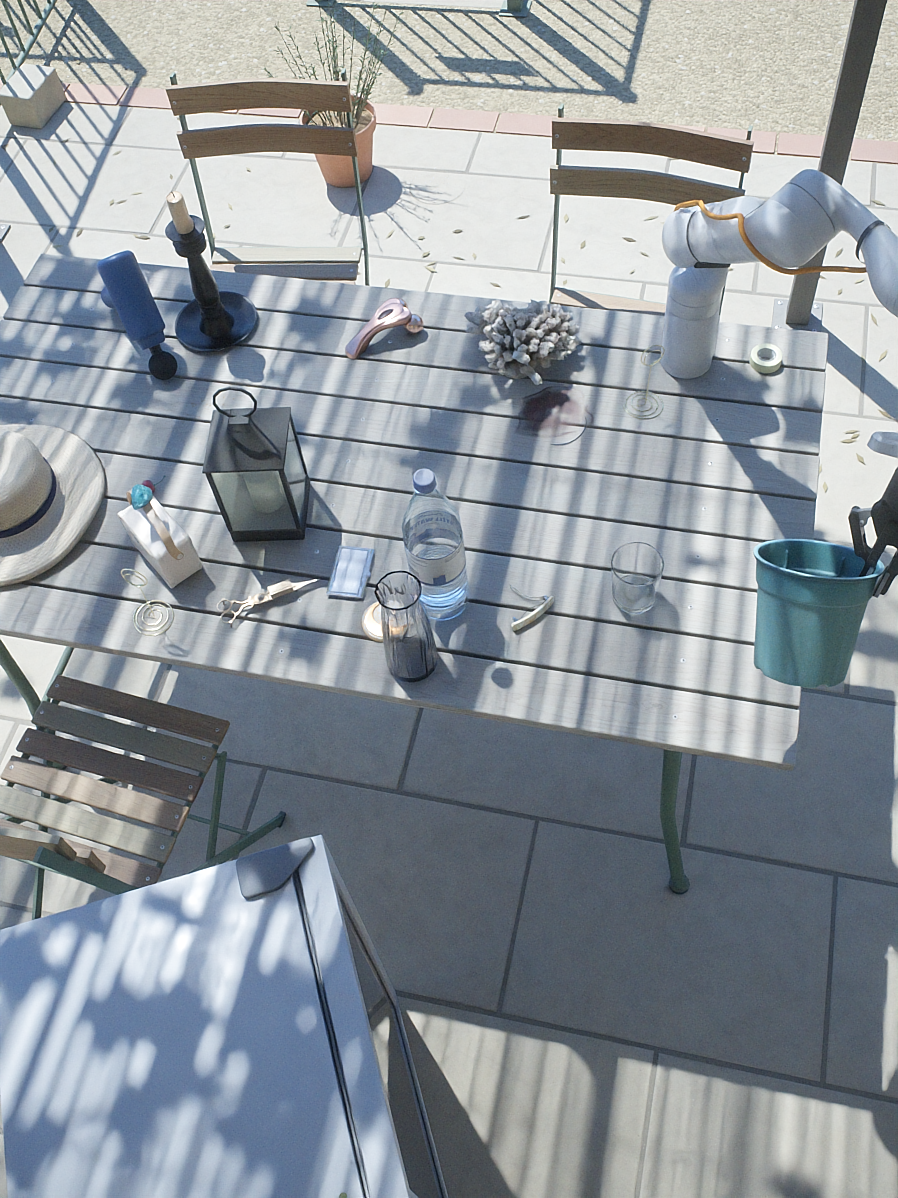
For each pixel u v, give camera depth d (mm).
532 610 1844
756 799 2413
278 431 1809
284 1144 1336
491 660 1794
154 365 2133
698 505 1921
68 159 3787
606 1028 2192
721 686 1737
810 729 2488
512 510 1945
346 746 2554
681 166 3522
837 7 3910
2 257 3546
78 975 1461
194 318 2255
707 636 1791
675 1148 2071
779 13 3917
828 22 3868
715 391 2052
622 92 3746
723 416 2019
